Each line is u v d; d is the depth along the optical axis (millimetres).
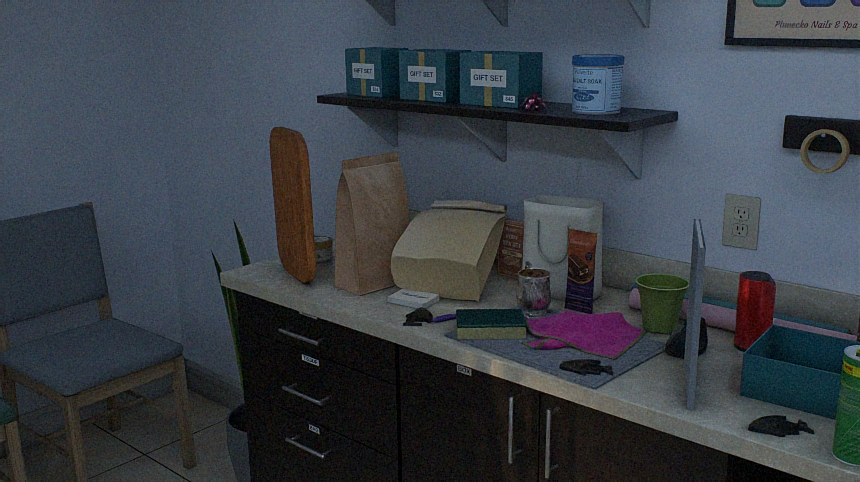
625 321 1923
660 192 2091
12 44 3003
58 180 3207
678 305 1881
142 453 3228
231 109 3158
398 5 2520
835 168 1747
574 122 1931
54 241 3060
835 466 1355
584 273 2002
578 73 1974
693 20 1948
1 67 2988
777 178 1898
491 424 1878
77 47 3179
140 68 3382
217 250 3412
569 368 1704
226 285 2376
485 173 2437
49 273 3056
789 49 1825
